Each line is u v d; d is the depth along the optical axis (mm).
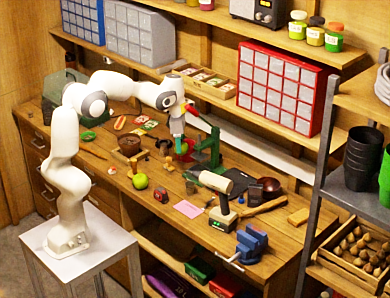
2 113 3312
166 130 3064
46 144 3178
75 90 2001
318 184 1898
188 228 2361
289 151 2536
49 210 3593
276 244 2272
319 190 1906
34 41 3277
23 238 2294
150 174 2703
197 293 2969
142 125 3103
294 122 2183
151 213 2976
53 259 2189
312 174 2444
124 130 3064
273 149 2563
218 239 2301
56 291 3190
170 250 2783
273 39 2050
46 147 3196
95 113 1969
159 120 3217
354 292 2000
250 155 2765
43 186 3493
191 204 2499
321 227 2361
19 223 3725
